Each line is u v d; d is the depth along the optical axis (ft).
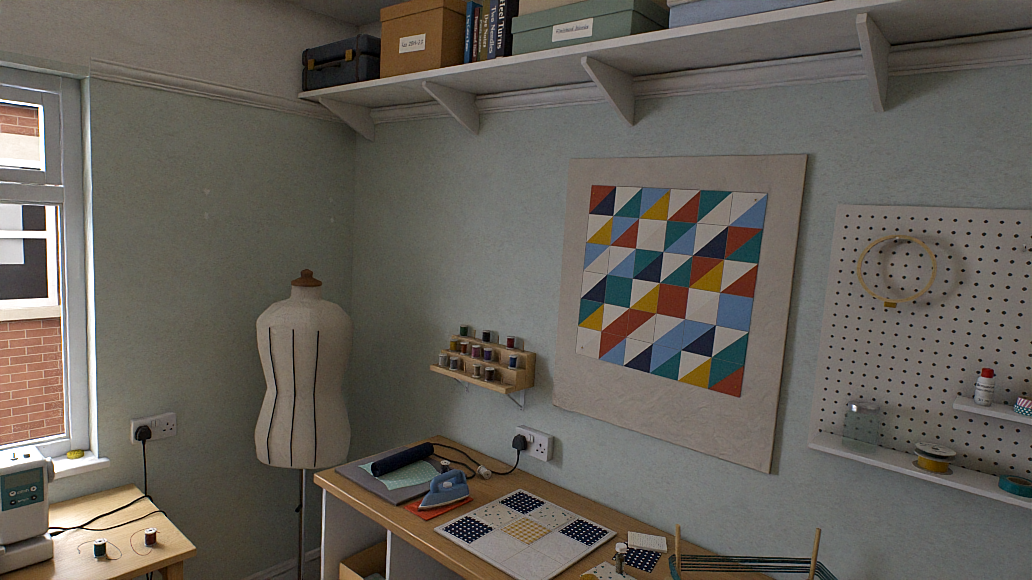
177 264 7.242
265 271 8.081
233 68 7.446
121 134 6.643
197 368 7.570
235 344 7.897
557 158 6.438
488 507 5.894
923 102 4.270
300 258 8.441
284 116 8.012
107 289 6.727
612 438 6.149
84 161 6.629
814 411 4.793
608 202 5.979
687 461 5.610
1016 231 3.920
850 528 4.718
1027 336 3.909
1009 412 3.822
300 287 7.305
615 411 6.051
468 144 7.322
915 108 4.303
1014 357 3.958
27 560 5.367
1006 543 4.083
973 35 4.038
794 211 4.832
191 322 7.447
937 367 4.239
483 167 7.173
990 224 4.006
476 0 7.115
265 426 7.319
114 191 6.660
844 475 4.728
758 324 5.065
